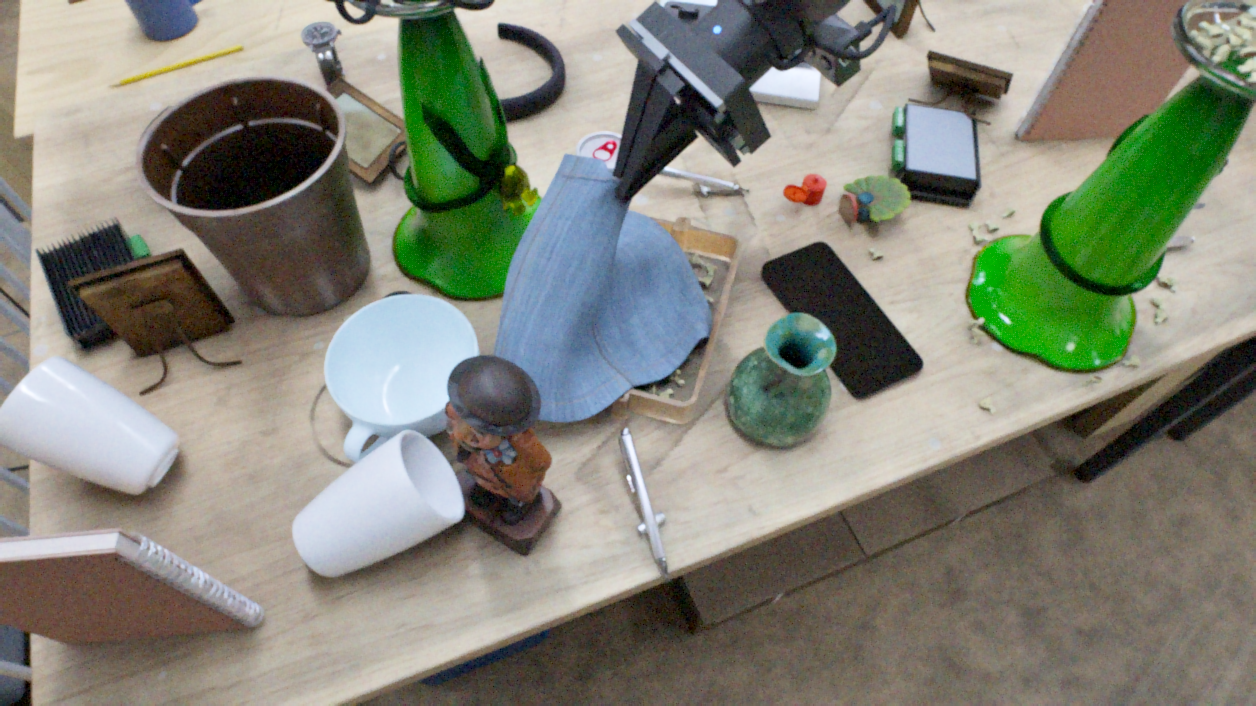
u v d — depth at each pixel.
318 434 0.621
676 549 0.570
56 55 0.951
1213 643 1.289
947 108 0.836
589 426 0.625
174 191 0.603
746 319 0.683
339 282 0.668
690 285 0.688
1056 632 1.302
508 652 1.248
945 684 1.258
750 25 0.464
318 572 0.524
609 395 0.602
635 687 1.257
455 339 0.636
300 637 0.535
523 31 0.878
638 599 1.335
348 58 0.881
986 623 1.311
